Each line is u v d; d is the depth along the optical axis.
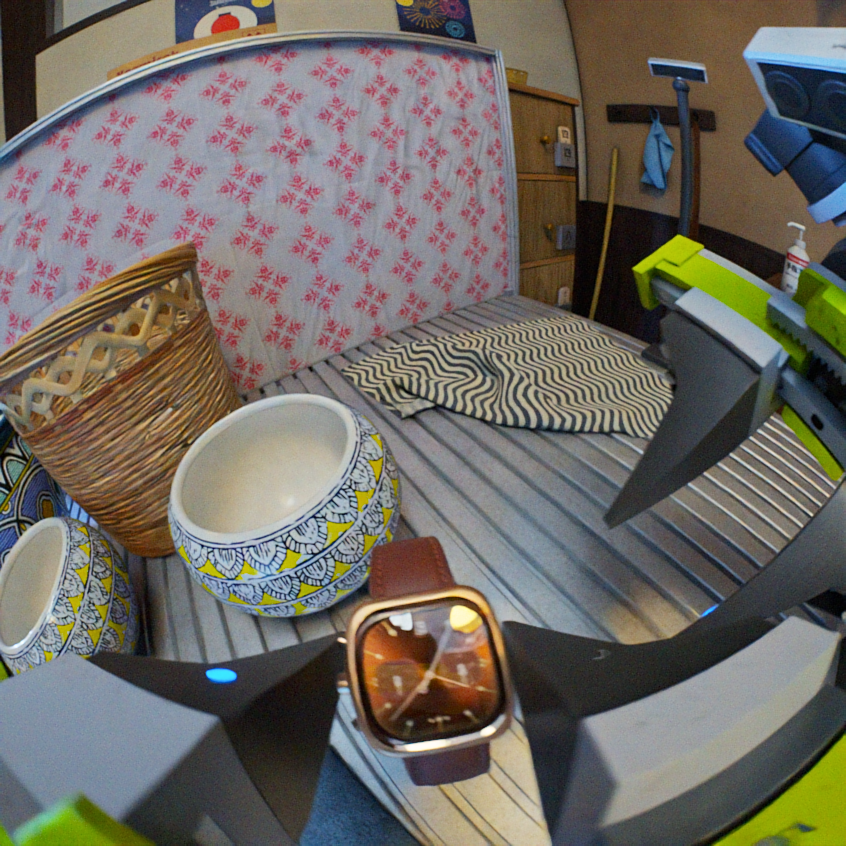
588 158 1.143
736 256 0.795
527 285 0.917
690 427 0.074
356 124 0.425
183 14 0.263
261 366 0.563
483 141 0.550
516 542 0.296
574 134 0.698
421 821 0.126
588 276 1.503
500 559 0.285
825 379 0.050
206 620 0.253
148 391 0.235
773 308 0.062
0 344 0.243
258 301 0.505
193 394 0.285
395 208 0.547
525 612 0.253
